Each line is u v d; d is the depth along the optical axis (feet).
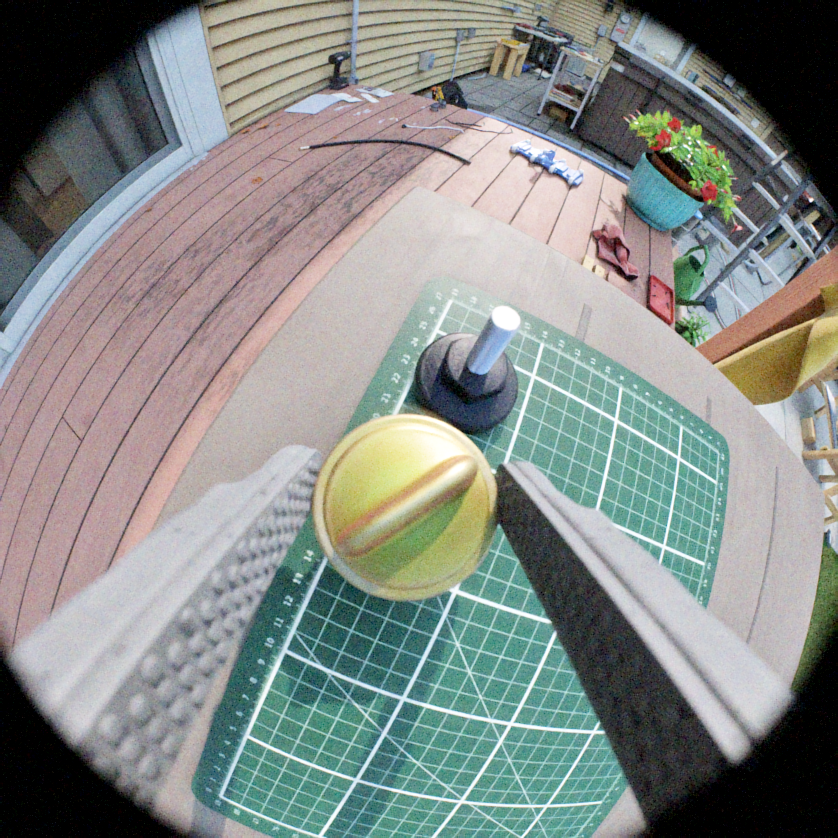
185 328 2.388
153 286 2.491
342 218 2.918
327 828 0.237
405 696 0.330
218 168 3.112
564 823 0.254
